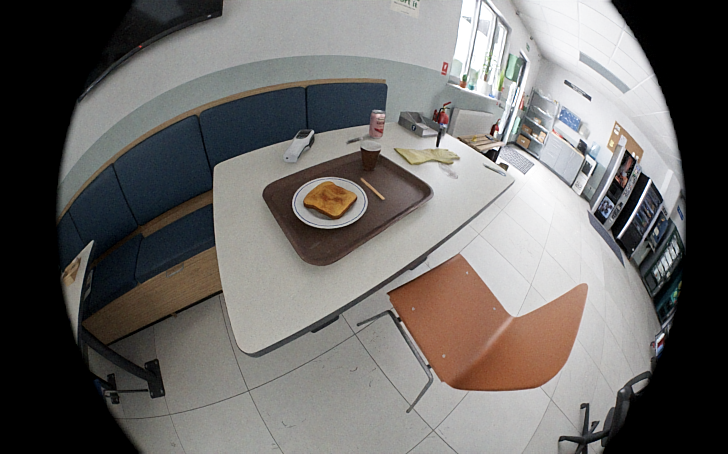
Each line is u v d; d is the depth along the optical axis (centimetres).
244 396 61.7
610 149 205.2
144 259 52.7
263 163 62.8
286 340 28.1
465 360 51.5
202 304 88.5
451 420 64.8
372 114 78.6
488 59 179.0
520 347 38.6
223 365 69.1
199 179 82.8
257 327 27.7
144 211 61.5
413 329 59.2
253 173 58.1
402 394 76.1
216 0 32.0
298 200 47.7
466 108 213.1
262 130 95.5
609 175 203.6
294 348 86.4
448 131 211.6
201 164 80.0
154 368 45.4
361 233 45.1
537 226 184.9
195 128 68.2
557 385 64.6
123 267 43.7
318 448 52.0
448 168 74.5
